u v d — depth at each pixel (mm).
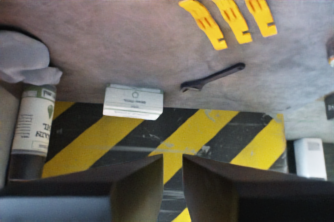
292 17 358
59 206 59
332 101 2400
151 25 385
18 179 535
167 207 759
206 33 389
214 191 78
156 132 815
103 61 494
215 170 80
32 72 477
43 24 392
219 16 361
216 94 632
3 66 429
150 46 439
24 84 599
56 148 780
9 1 347
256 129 841
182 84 571
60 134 792
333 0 325
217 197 75
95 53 467
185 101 685
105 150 789
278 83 561
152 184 104
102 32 406
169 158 796
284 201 58
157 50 451
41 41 436
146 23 381
